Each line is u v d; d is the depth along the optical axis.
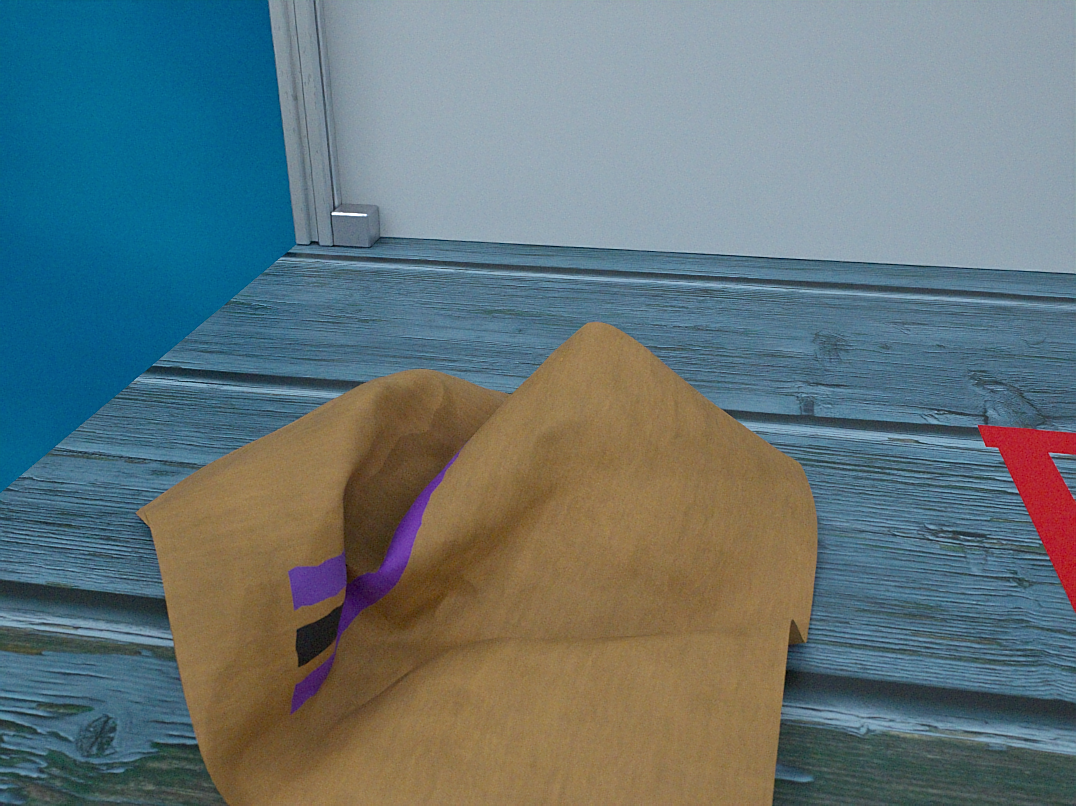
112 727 0.341
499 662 0.335
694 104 0.717
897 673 0.363
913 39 0.675
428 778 0.303
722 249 0.761
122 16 0.844
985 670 0.365
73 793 0.317
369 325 0.646
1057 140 0.688
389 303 0.679
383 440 0.393
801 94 0.702
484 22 0.716
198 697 0.298
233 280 0.936
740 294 0.692
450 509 0.371
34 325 1.002
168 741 0.335
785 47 0.690
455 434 0.425
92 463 0.495
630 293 0.694
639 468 0.393
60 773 0.324
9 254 0.970
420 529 0.367
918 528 0.444
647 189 0.750
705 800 0.289
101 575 0.415
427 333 0.634
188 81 0.858
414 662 0.363
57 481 0.480
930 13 0.666
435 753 0.309
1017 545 0.433
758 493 0.413
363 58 0.742
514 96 0.736
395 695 0.334
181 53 0.848
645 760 0.299
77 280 0.969
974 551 0.429
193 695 0.297
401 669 0.361
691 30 0.696
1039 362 0.595
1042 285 0.706
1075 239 0.715
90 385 1.022
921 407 0.545
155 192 0.911
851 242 0.742
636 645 0.334
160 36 0.845
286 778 0.312
